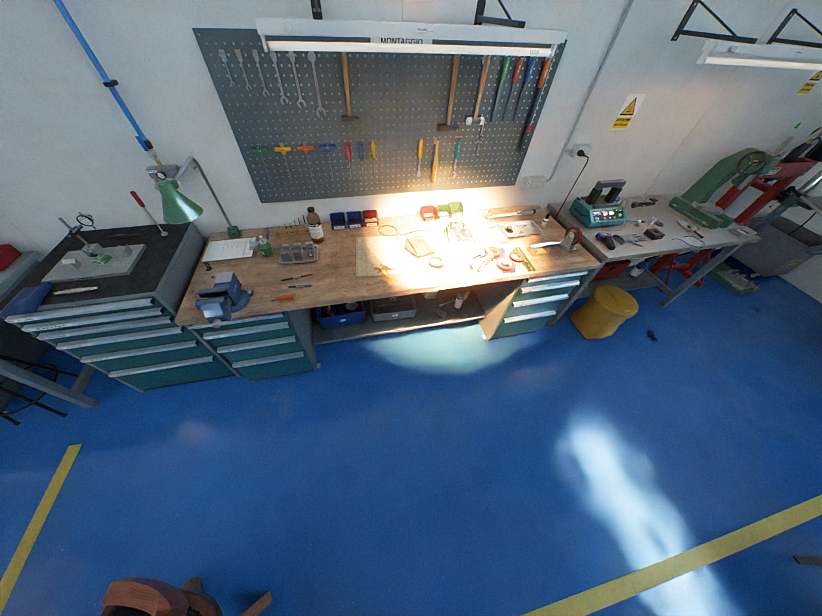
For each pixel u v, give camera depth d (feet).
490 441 6.062
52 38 3.460
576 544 4.931
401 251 5.735
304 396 6.581
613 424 6.400
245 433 5.979
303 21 2.967
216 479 5.391
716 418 6.572
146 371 5.708
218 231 6.042
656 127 6.379
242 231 6.026
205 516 5.000
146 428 5.957
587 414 6.539
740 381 7.269
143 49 3.727
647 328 8.383
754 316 8.895
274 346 5.680
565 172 6.819
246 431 6.007
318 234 5.653
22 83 3.697
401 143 5.413
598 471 5.735
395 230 6.262
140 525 4.868
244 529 4.903
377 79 4.541
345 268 5.337
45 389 5.333
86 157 4.504
